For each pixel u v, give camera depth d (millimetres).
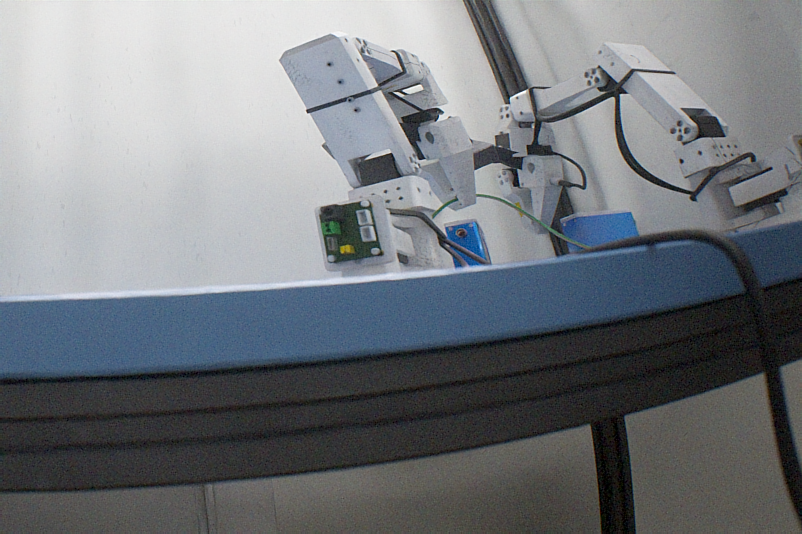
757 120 547
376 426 148
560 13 873
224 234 833
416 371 155
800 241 168
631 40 735
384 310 153
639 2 706
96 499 989
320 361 157
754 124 551
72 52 972
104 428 151
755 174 405
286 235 847
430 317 153
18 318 147
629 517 612
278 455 143
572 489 742
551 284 158
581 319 154
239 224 840
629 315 155
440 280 158
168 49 989
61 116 917
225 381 152
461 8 1069
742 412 792
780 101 518
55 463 140
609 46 545
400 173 491
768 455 752
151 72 971
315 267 828
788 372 824
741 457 753
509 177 690
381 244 395
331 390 152
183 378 152
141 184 876
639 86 510
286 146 912
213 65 964
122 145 895
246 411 155
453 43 1027
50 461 140
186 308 151
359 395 152
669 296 157
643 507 721
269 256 824
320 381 153
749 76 555
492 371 156
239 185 868
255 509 715
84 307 150
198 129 912
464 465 763
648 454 765
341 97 497
